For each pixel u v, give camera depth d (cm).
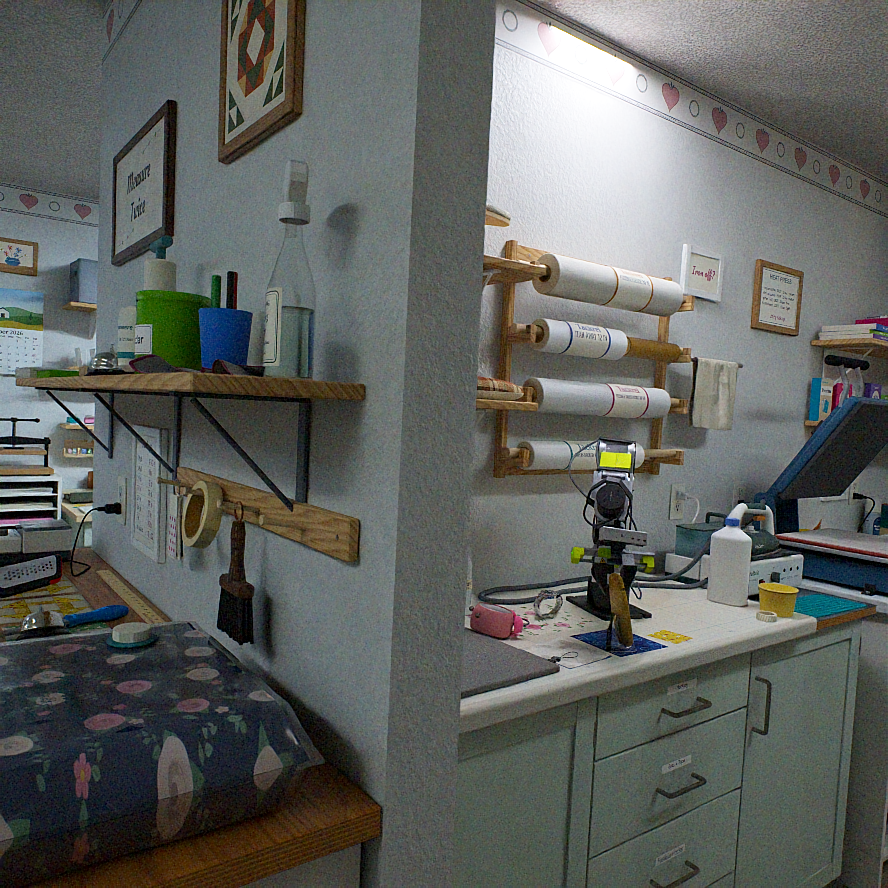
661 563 228.5
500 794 122.7
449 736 84.3
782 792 180.3
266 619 105.5
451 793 85.1
